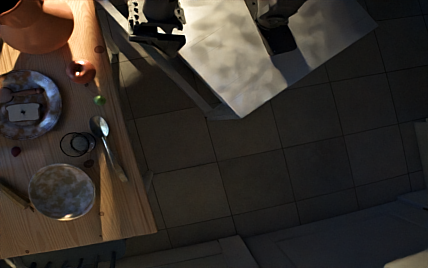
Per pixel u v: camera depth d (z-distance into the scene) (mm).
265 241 1467
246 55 789
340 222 1499
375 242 1218
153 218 794
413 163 1616
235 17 784
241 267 1211
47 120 753
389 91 1592
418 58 1598
